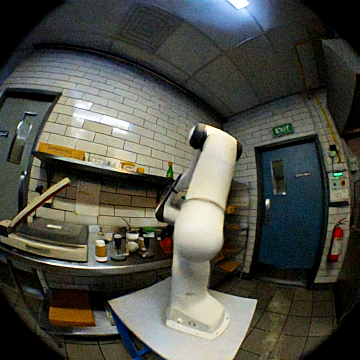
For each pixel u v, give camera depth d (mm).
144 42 786
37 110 487
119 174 907
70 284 519
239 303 289
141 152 1194
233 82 1358
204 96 1744
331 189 719
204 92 1655
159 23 550
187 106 1713
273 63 823
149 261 546
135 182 1128
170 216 560
